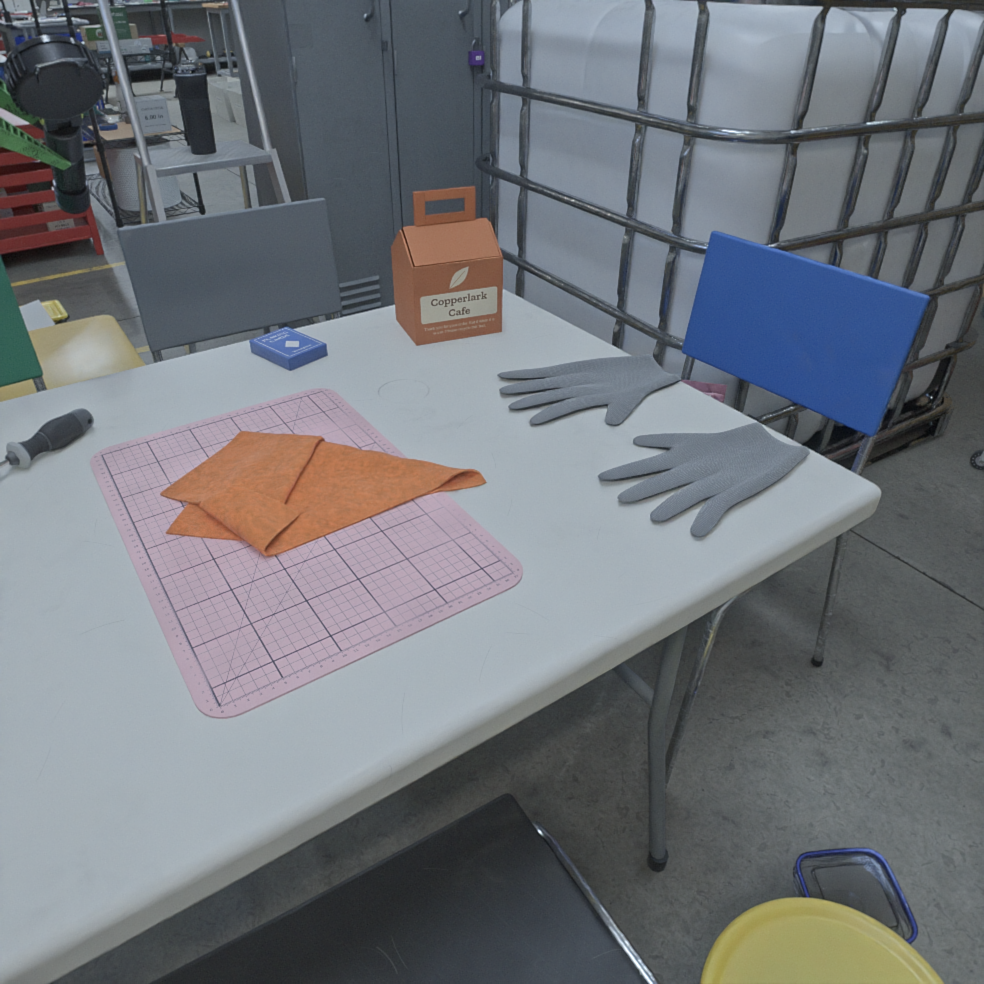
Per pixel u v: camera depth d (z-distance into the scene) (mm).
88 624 627
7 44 6385
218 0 9686
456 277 1051
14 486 791
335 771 515
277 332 1076
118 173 3720
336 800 505
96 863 458
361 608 643
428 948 687
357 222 2293
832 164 1476
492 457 844
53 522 741
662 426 902
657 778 1109
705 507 749
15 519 744
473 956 681
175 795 498
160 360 1499
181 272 1443
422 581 672
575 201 1730
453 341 1098
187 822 482
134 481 796
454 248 1045
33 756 520
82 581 670
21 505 764
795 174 1435
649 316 1682
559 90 1712
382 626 626
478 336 1114
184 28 10087
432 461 836
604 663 624
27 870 453
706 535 732
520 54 1795
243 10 2116
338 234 2277
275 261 1529
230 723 547
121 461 828
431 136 2293
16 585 665
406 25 2084
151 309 1440
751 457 841
